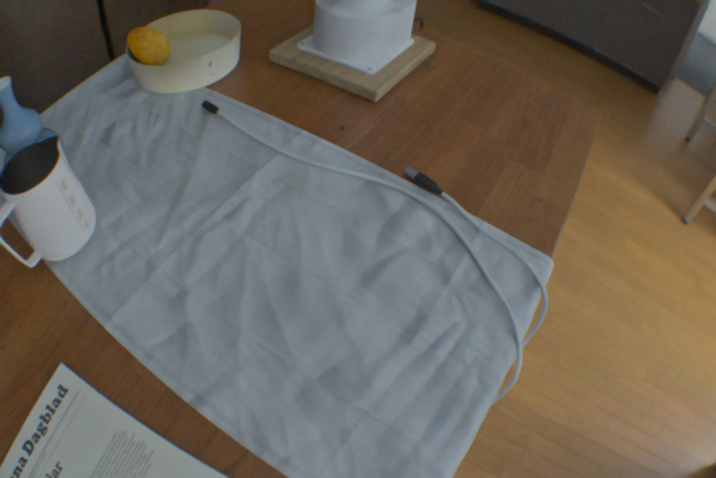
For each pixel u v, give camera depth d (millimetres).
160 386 357
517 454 1348
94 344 369
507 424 1407
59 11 1271
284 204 481
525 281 452
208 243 444
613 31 2629
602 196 2070
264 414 355
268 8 744
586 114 644
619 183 2146
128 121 542
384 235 468
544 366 1537
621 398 1475
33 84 1344
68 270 408
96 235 436
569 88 2617
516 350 415
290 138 539
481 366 395
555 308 1680
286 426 351
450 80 646
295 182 499
